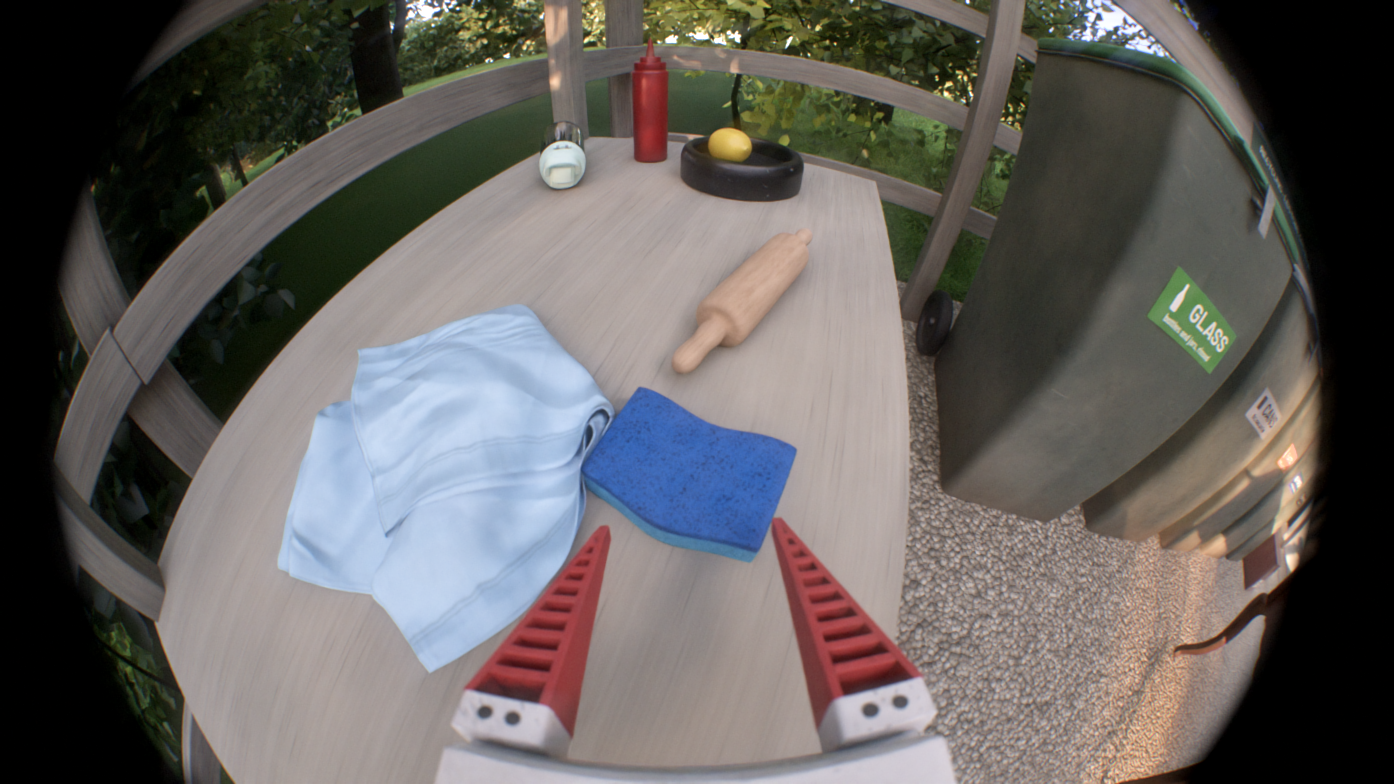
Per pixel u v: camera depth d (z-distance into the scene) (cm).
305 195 30.5
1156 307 25.7
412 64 3025.7
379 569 16.4
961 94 107.0
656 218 43.4
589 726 13.9
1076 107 29.8
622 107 111.1
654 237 40.3
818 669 8.8
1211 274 15.3
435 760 11.2
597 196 47.8
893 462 23.7
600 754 13.0
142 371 11.9
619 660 16.2
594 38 3454.0
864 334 31.5
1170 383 29.8
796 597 11.8
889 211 164.2
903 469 23.3
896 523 20.9
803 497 22.2
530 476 21.8
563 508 21.0
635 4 81.1
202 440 23.7
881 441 24.7
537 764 5.6
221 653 9.4
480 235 41.6
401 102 38.0
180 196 29.3
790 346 30.2
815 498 22.1
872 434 25.1
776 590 18.7
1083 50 20.6
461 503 18.7
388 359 26.1
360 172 37.6
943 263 97.1
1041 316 48.6
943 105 82.8
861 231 44.4
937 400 94.1
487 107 54.9
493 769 5.2
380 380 23.3
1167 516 46.8
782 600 18.3
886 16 101.1
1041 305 48.8
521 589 17.8
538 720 7.1
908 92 84.9
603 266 36.6
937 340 93.3
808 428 25.3
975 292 79.4
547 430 23.3
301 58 145.9
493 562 18.0
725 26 121.5
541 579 18.2
